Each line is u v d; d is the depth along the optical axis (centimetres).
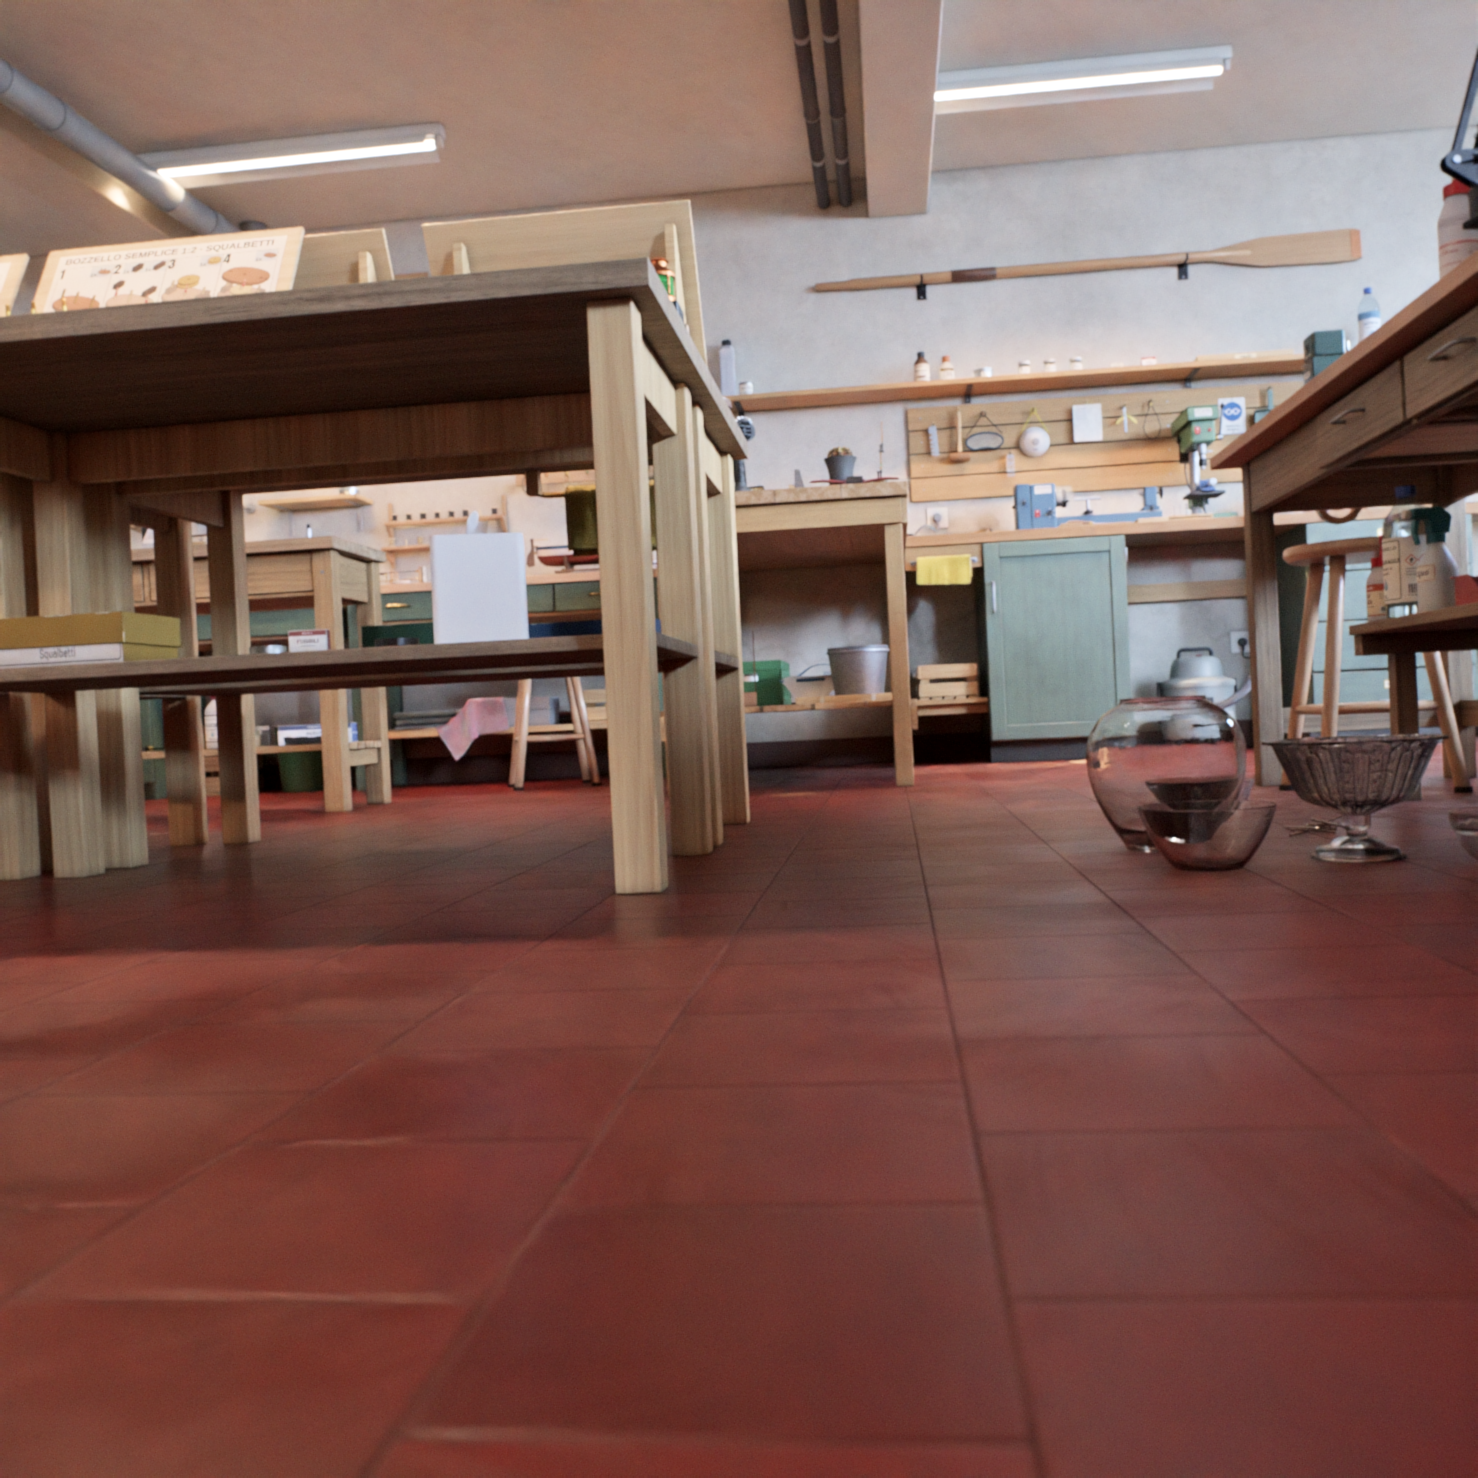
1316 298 538.4
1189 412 508.0
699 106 484.6
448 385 214.7
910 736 387.7
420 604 530.9
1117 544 500.2
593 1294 53.0
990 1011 98.6
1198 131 525.9
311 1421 44.1
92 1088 88.6
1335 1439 40.0
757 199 562.0
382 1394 45.7
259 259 232.1
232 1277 56.3
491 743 578.9
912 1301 51.0
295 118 477.6
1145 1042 87.5
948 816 274.6
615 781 175.6
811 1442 41.4
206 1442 43.0
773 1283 53.2
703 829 220.9
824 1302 51.3
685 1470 40.2
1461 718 309.4
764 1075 84.1
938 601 557.1
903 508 386.7
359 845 273.3
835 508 387.0
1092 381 540.0
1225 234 541.8
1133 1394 43.3
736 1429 42.4
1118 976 108.7
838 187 539.9
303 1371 47.6
